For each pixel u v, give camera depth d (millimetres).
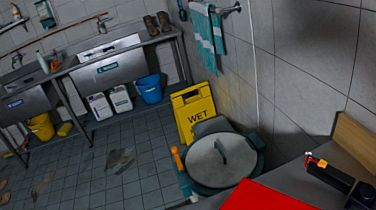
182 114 1491
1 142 2333
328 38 413
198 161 861
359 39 331
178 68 2443
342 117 418
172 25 2057
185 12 1469
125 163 1823
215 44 962
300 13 471
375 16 278
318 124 543
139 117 2396
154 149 1902
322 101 501
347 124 407
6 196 1676
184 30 1809
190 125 1530
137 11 2092
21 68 1993
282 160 824
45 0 1735
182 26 1830
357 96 380
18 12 1683
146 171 1698
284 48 594
